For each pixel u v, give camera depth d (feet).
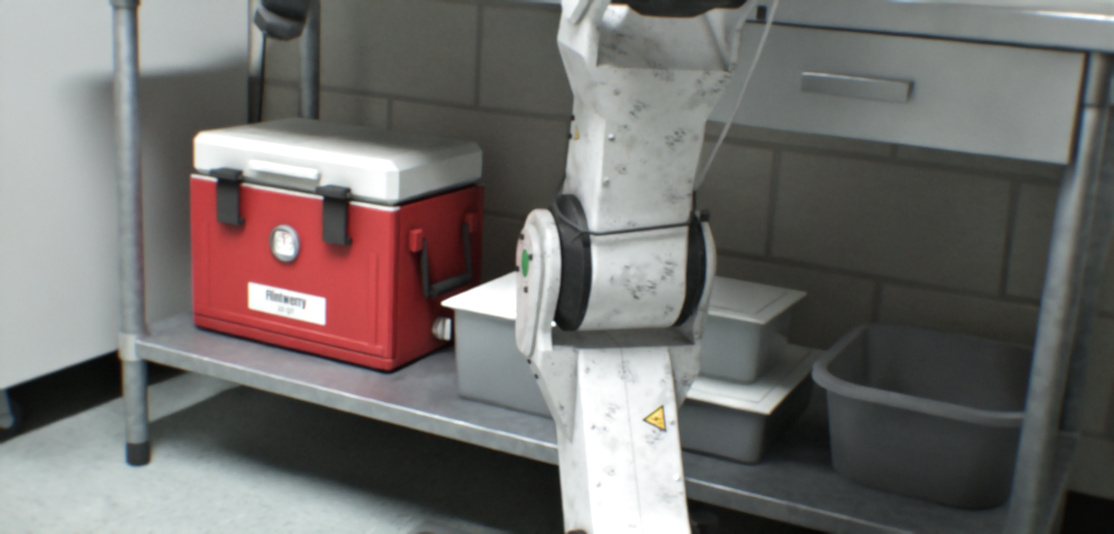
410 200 6.886
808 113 5.177
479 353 7.367
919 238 7.158
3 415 7.638
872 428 5.698
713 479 5.820
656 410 4.448
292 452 7.834
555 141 8.078
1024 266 6.927
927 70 4.929
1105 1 6.475
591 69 4.008
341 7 8.600
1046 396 5.035
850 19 4.958
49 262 7.553
